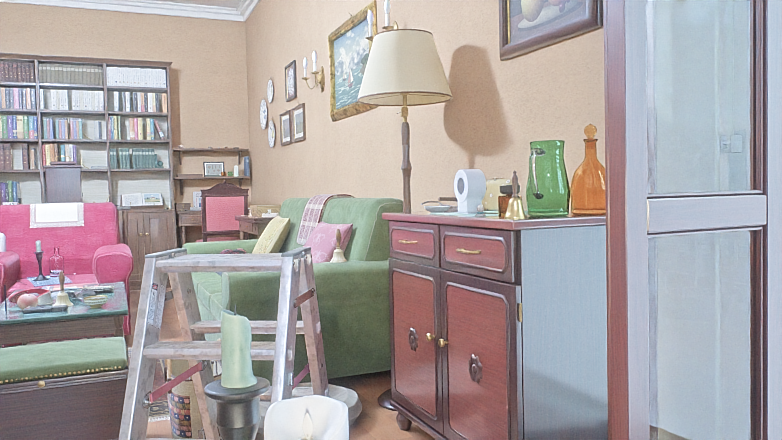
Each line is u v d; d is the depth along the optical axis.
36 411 2.119
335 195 3.834
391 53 2.654
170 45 6.830
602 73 2.022
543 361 1.765
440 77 2.693
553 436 1.786
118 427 2.220
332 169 4.523
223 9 6.948
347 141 4.215
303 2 5.019
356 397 2.644
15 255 4.221
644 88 1.499
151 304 1.764
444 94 2.680
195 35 6.928
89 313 2.756
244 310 2.824
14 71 6.062
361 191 4.014
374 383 3.137
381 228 3.122
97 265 3.940
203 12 6.927
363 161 3.962
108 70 6.381
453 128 2.910
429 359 2.216
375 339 3.079
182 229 6.556
